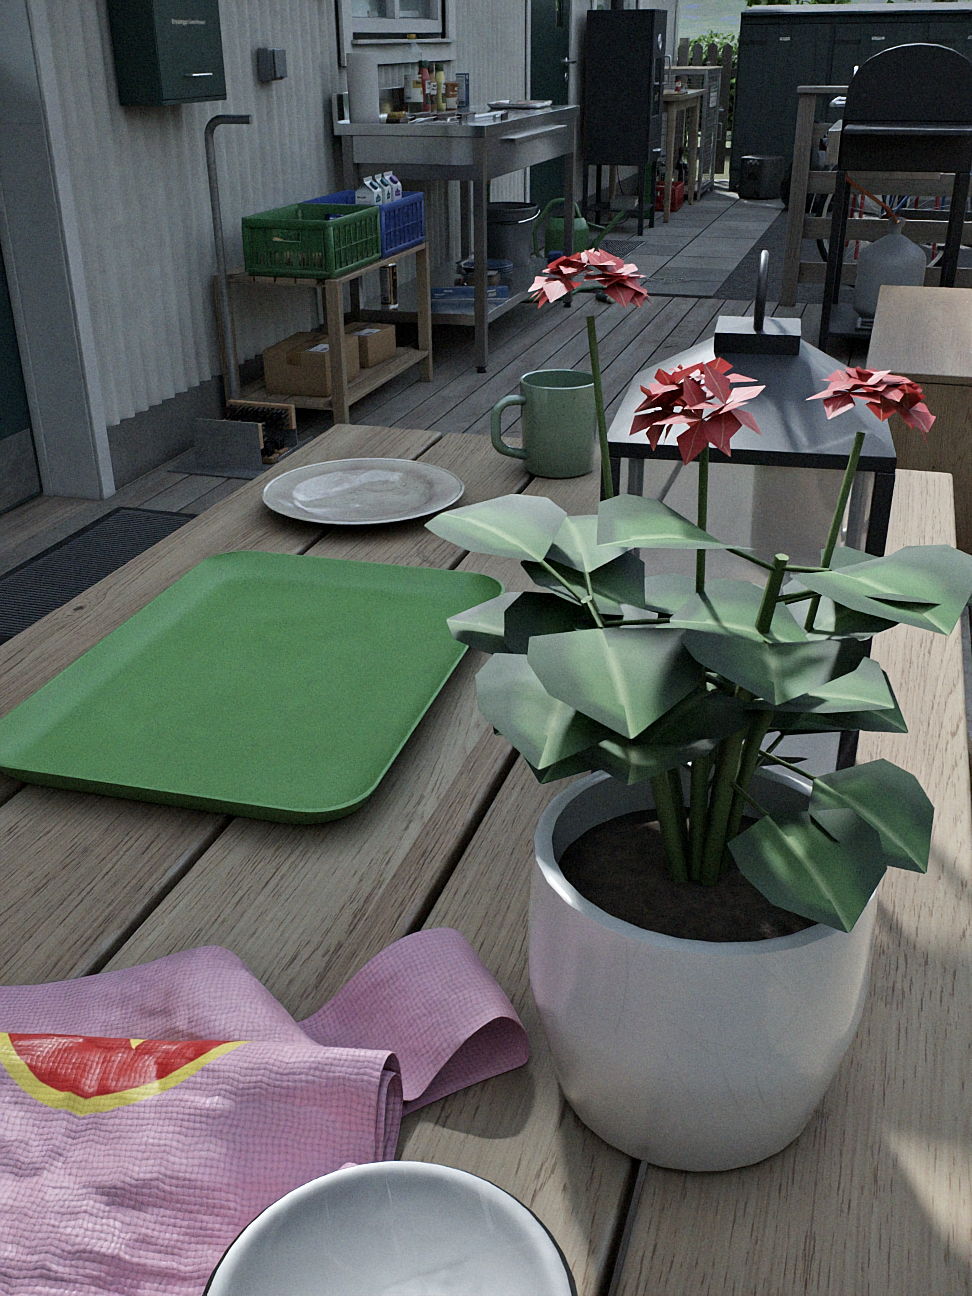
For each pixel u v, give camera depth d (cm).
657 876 50.3
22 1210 46.8
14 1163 48.4
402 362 446.3
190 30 341.8
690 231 824.0
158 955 62.6
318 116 452.8
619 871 50.7
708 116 1094.9
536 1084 54.7
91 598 102.7
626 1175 50.5
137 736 81.3
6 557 312.8
